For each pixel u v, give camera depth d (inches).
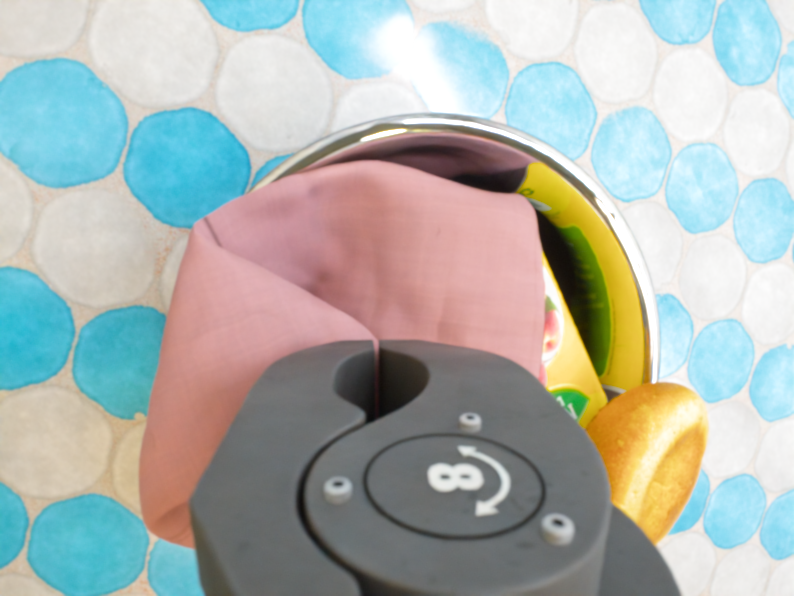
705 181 12.11
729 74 11.92
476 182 9.20
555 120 10.94
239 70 9.27
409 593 2.08
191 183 9.31
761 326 13.11
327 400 3.81
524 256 7.77
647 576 2.79
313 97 9.65
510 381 4.22
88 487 9.50
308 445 3.17
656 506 7.65
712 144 12.03
